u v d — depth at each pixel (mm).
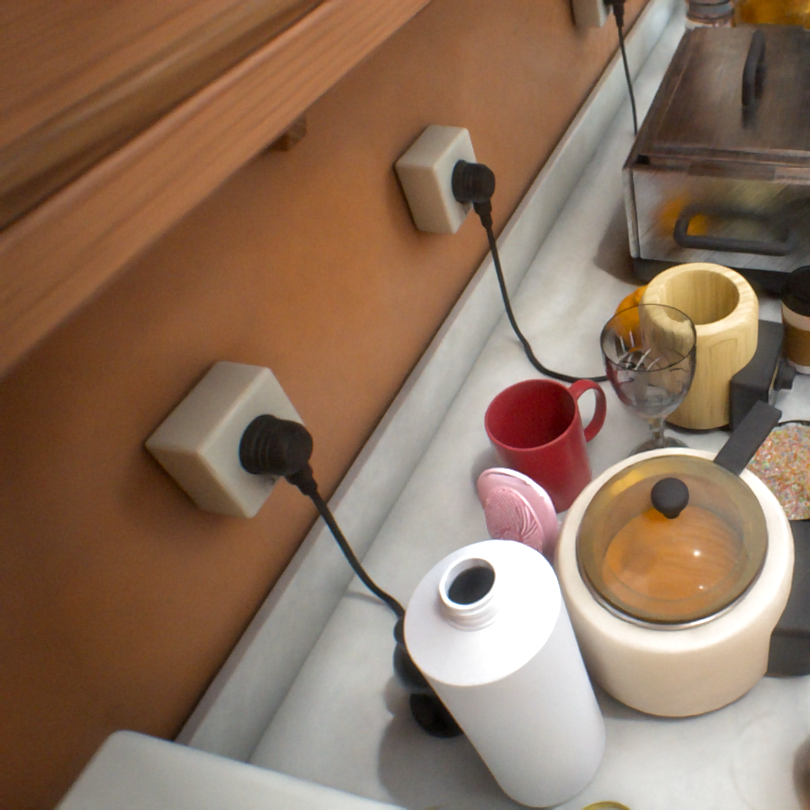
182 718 509
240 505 480
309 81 266
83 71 235
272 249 535
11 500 382
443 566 413
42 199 183
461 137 691
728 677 524
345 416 642
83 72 234
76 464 413
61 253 189
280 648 571
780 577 521
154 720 486
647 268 884
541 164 982
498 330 867
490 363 830
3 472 376
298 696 585
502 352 842
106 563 438
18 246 179
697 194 799
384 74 635
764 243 791
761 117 826
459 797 532
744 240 796
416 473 729
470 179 681
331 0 274
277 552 580
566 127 1051
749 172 770
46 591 405
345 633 619
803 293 736
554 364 826
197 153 224
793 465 674
